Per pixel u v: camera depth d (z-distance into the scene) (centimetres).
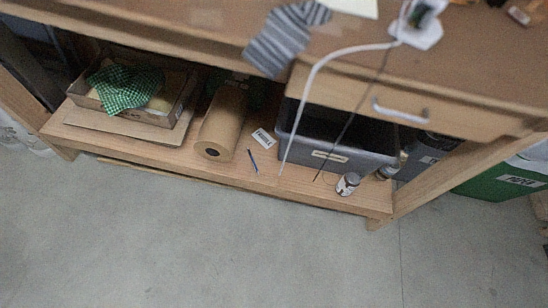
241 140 112.4
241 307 103.4
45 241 106.1
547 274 126.8
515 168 112.2
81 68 128.9
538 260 129.7
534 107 47.0
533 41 57.2
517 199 146.0
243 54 48.5
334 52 47.2
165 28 51.0
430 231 129.8
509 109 48.3
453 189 139.7
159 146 105.9
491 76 49.6
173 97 108.3
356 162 97.7
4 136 114.5
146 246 109.8
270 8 51.4
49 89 108.4
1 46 88.8
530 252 131.2
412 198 93.2
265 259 113.5
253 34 46.8
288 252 116.2
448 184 78.5
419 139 109.7
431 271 120.1
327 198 104.2
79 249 106.1
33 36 112.8
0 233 105.8
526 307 117.9
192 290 104.1
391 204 106.5
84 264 103.8
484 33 56.7
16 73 96.6
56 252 104.7
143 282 103.3
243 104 107.5
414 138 114.5
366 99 54.3
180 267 107.6
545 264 129.2
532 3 57.7
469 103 50.3
